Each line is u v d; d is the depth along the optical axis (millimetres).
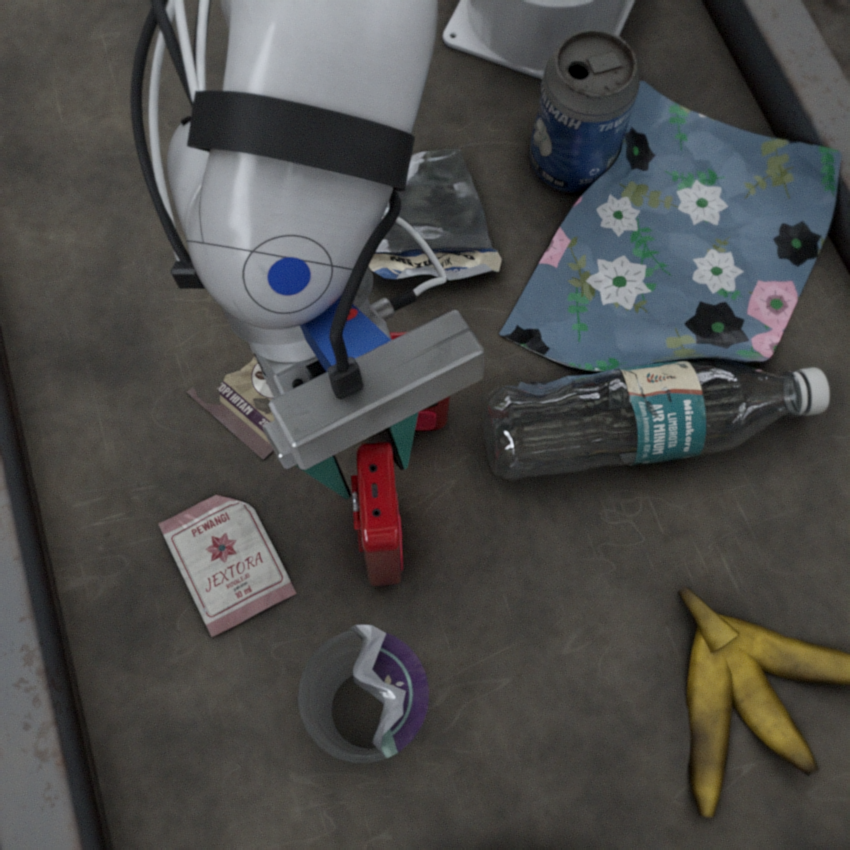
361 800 629
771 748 633
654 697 653
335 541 685
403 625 667
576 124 700
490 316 745
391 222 423
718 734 641
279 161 396
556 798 631
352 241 426
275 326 444
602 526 692
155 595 671
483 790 632
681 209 778
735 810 630
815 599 677
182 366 728
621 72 690
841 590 679
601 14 772
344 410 421
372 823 625
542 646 663
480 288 753
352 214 418
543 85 704
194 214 428
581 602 674
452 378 436
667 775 637
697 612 656
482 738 643
